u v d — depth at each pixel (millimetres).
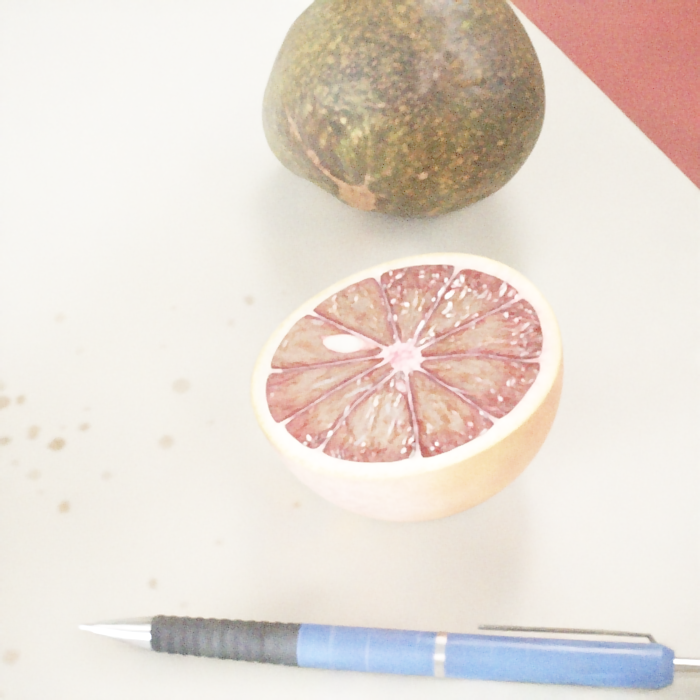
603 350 407
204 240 460
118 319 436
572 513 365
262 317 431
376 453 334
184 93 525
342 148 415
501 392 338
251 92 521
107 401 410
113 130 512
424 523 367
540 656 323
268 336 424
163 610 354
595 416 389
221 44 548
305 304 377
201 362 419
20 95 536
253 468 386
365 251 449
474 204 461
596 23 1103
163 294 443
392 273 377
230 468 387
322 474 335
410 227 455
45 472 392
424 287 371
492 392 339
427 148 405
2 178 497
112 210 477
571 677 322
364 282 378
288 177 481
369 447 336
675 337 408
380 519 351
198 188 481
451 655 326
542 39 530
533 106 415
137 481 387
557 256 439
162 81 533
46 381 419
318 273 443
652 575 348
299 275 443
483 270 370
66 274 454
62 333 434
